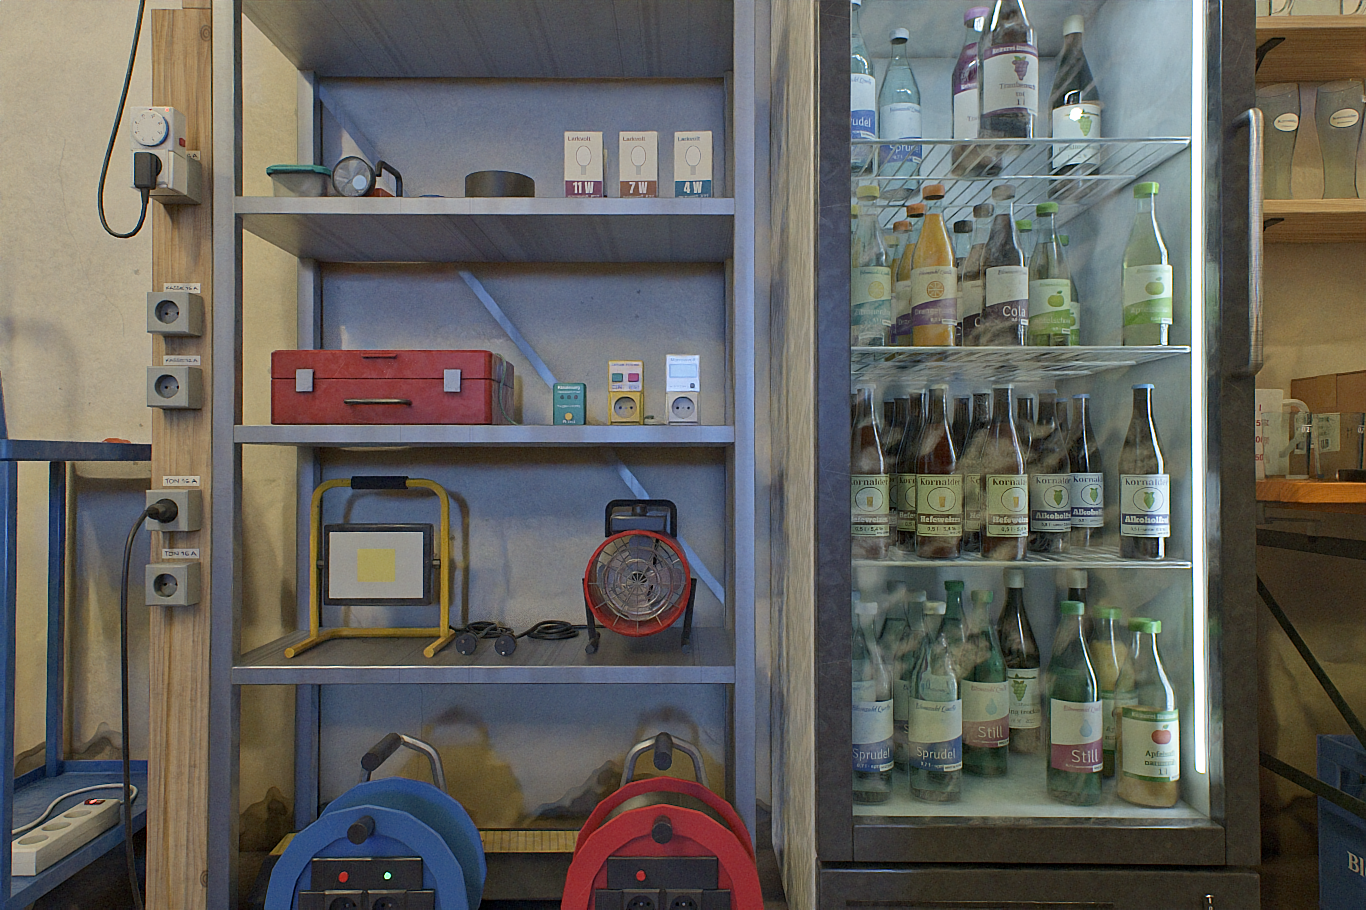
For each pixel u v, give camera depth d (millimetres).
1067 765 1389
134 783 1867
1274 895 1778
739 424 1579
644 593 1669
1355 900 1589
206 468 1585
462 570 1975
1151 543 1308
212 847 1574
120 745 1969
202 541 1584
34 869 1454
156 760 1580
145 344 1981
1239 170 1305
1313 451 1811
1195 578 1366
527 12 1682
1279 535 1686
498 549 1974
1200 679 1356
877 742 1381
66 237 1984
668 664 1589
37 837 1511
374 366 1632
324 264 1981
